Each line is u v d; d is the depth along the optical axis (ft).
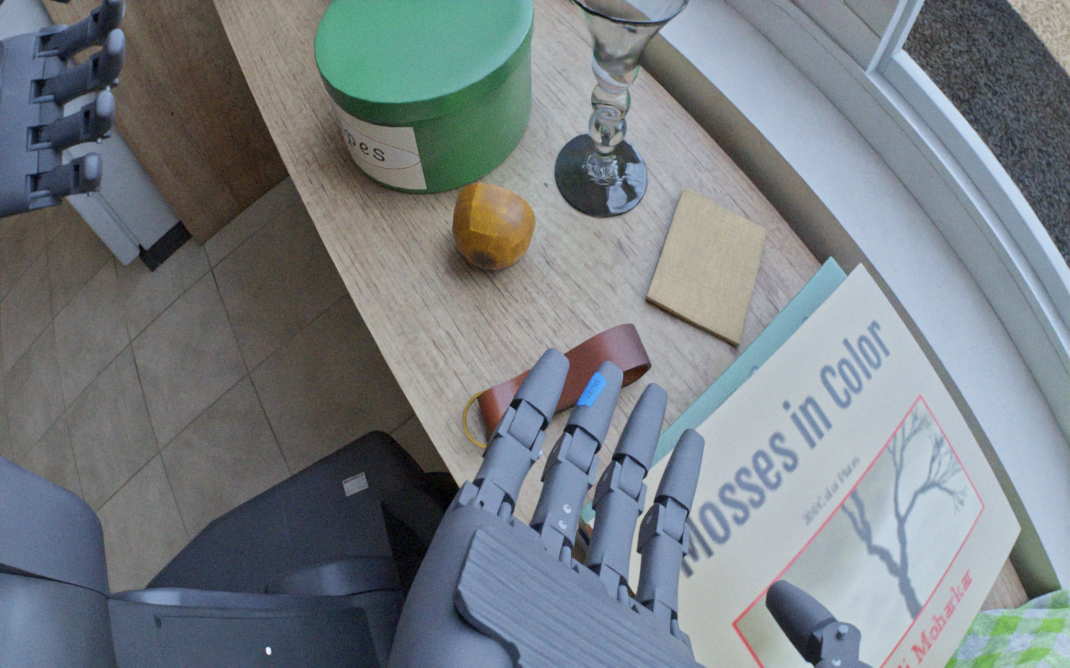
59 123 0.563
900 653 0.745
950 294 1.169
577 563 0.486
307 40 1.597
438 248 1.308
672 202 1.358
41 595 0.492
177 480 3.554
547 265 1.292
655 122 1.452
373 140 1.214
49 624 0.486
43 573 0.504
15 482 0.495
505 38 1.157
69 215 4.480
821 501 0.852
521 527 0.458
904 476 0.861
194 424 3.716
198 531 3.428
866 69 1.225
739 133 1.402
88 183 0.536
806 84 1.403
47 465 3.509
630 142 1.424
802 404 0.914
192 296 4.103
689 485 0.640
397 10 1.206
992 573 0.778
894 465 0.869
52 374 3.822
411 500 2.383
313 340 3.969
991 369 1.095
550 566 0.416
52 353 3.899
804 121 1.349
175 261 4.228
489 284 1.274
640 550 0.599
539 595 0.349
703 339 1.229
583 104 1.471
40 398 3.731
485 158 1.328
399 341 1.225
